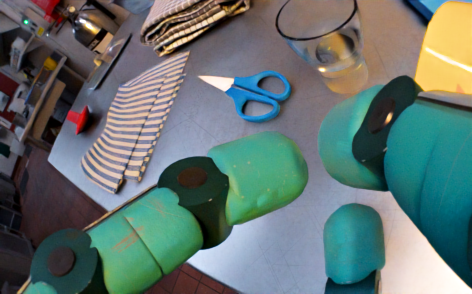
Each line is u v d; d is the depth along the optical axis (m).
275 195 0.065
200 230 0.057
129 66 0.532
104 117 0.490
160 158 0.318
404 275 0.125
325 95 0.221
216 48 0.355
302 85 0.240
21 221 4.070
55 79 1.855
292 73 0.254
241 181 0.062
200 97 0.324
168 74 0.394
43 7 1.031
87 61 1.755
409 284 0.120
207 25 0.371
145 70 0.466
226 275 0.201
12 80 4.019
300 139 0.217
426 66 0.097
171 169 0.065
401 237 0.138
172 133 0.325
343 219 0.078
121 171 0.352
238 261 0.201
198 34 0.388
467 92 0.082
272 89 0.260
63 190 2.874
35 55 1.992
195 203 0.056
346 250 0.073
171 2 0.368
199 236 0.057
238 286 0.191
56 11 1.161
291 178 0.065
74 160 0.505
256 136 0.071
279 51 0.279
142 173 0.325
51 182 3.348
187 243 0.055
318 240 0.173
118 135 0.399
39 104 1.669
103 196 0.365
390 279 0.130
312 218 0.183
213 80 0.315
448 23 0.087
